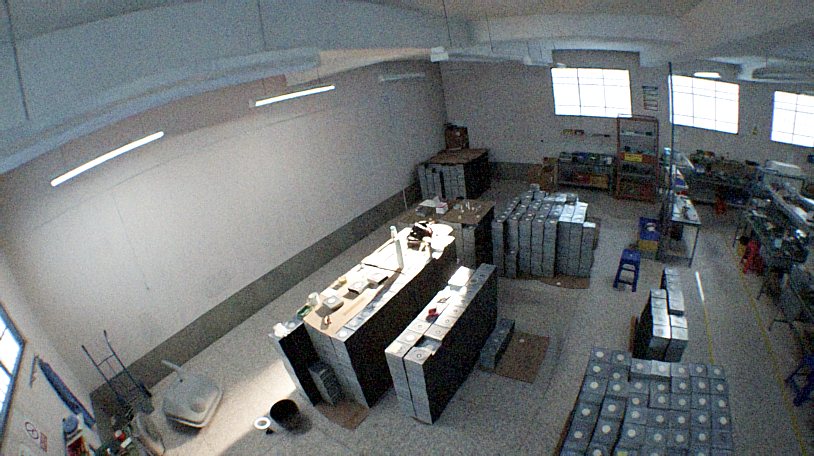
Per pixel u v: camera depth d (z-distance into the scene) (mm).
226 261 4435
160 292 3597
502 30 2807
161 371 3568
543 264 4513
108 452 1602
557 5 2095
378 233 6937
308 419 3006
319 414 3060
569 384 2835
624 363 1923
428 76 8041
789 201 2450
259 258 4908
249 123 4436
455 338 2852
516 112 7844
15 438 780
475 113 8505
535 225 4337
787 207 2410
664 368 1730
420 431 2741
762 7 544
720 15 929
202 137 3868
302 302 5038
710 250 4003
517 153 8326
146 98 675
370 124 6568
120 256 3094
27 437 887
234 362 3895
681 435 1219
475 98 8306
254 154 4601
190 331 3985
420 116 7958
